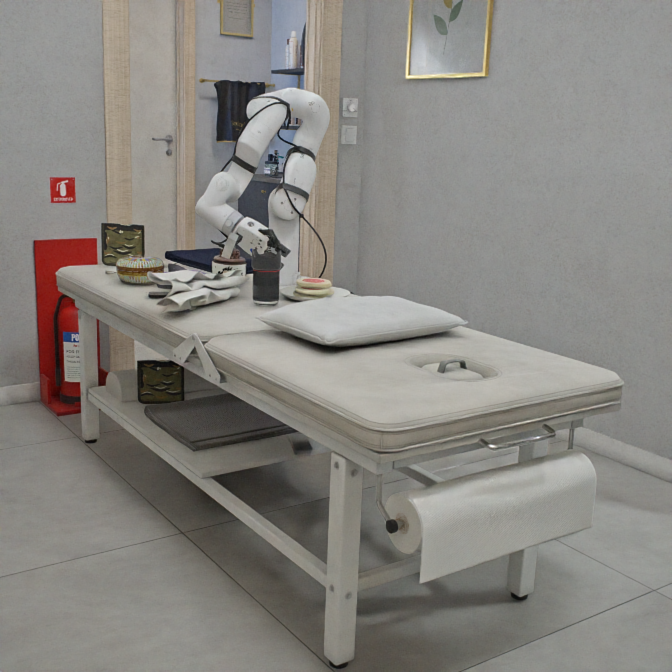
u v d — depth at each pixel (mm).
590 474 1916
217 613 2071
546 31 3223
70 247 3496
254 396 1959
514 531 1801
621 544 2504
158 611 2070
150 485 2788
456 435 1666
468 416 1669
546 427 1813
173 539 2431
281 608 2103
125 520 2536
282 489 2796
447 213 3767
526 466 1857
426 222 3886
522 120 3362
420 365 1973
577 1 3095
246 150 2599
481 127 3547
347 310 2084
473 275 3672
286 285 2754
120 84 3485
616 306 3088
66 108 3401
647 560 2414
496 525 1765
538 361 1979
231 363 2007
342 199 4219
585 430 3247
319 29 3958
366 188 4226
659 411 2985
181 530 2487
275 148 6035
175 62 5672
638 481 2973
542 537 1858
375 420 1586
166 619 2038
